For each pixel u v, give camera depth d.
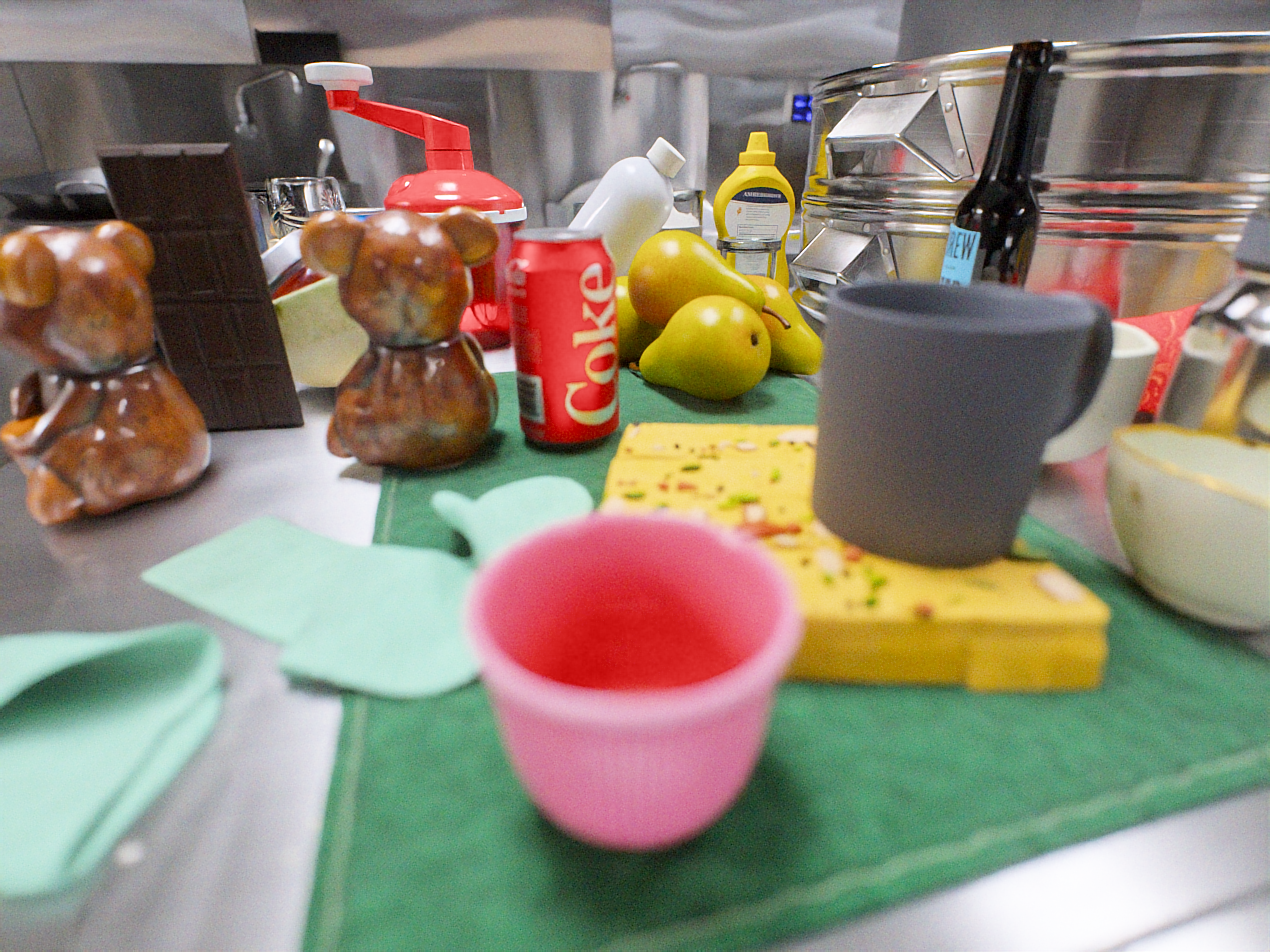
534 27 2.164
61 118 1.853
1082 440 0.326
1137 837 0.167
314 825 0.172
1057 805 0.171
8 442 0.308
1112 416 0.321
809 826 0.167
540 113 2.175
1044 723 0.196
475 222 0.335
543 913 0.148
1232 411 0.284
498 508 0.318
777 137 2.414
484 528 0.246
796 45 2.403
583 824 0.145
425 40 2.100
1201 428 0.296
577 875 0.155
